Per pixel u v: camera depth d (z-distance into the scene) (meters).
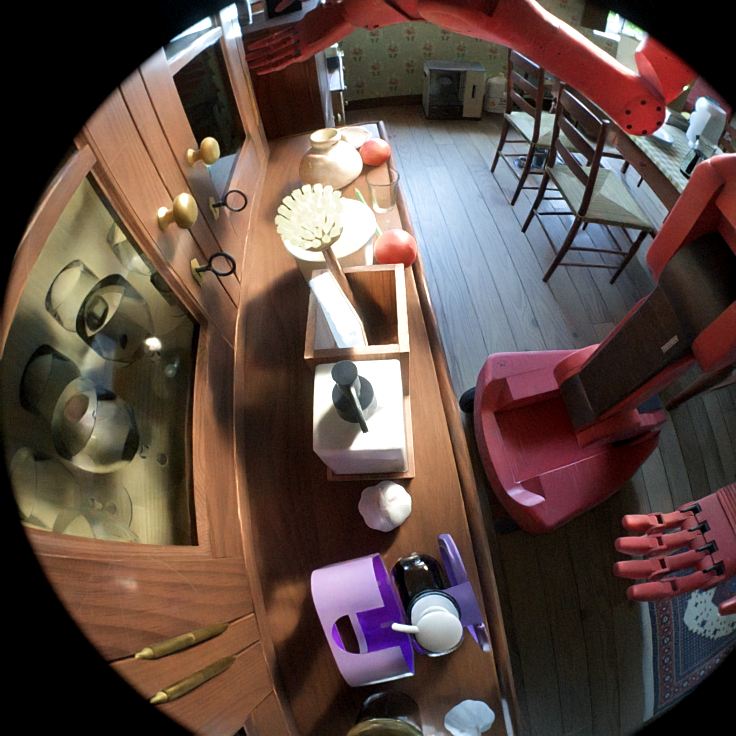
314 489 0.379
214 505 0.287
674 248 0.387
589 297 1.652
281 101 0.680
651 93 0.311
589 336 1.563
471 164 2.058
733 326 0.317
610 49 1.834
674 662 0.939
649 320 0.500
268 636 0.302
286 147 0.638
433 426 0.410
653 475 1.307
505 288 1.653
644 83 0.328
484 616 0.327
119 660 0.103
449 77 2.142
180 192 0.271
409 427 0.399
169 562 0.192
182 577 0.201
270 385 0.426
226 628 0.231
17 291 0.091
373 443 0.290
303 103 0.700
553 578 1.160
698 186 0.300
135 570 0.152
